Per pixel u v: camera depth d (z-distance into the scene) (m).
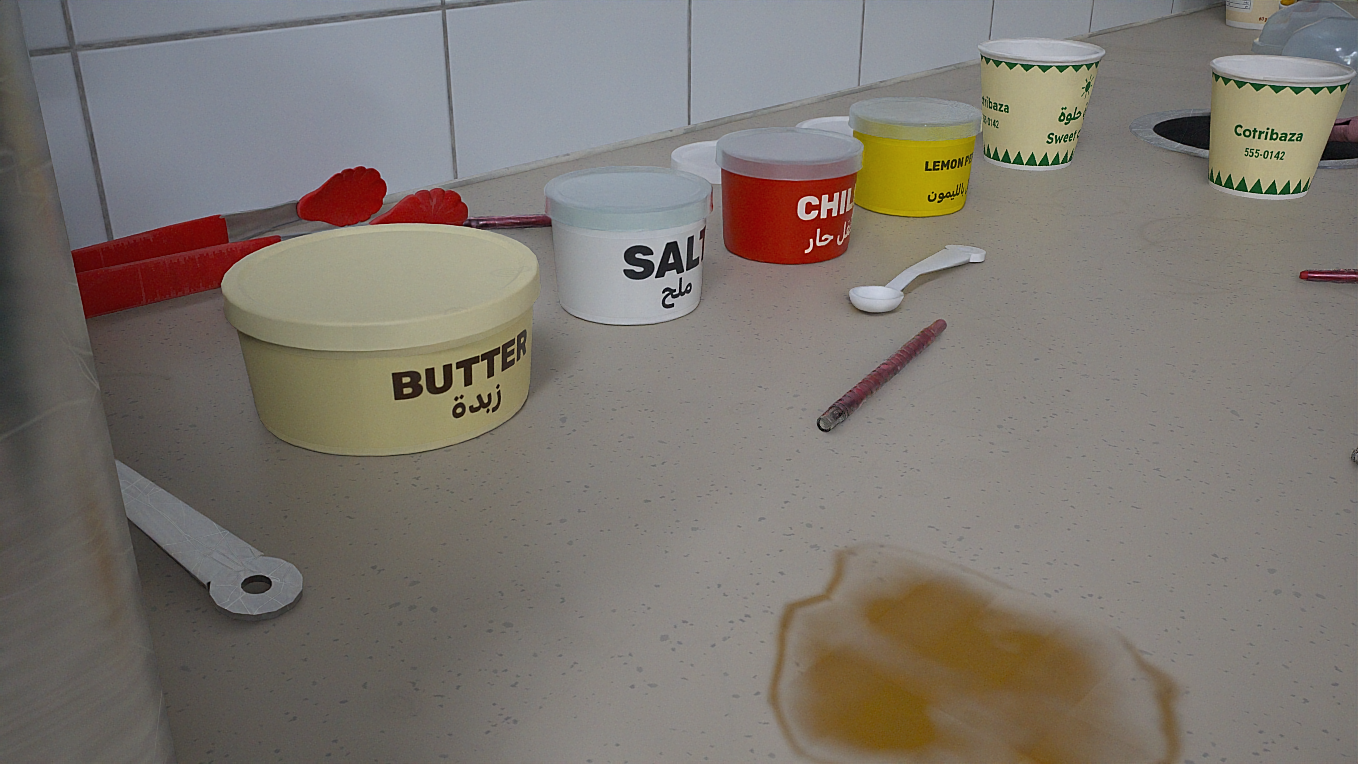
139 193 0.579
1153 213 0.670
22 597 0.122
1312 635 0.319
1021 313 0.530
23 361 0.117
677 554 0.352
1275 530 0.366
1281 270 0.584
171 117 0.580
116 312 0.524
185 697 0.293
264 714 0.288
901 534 0.363
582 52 0.756
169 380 0.460
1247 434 0.425
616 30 0.771
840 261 0.593
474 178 0.718
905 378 0.466
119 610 0.134
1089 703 0.292
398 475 0.394
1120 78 1.038
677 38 0.813
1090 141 0.826
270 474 0.394
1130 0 1.295
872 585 0.338
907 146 0.643
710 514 0.373
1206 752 0.278
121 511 0.135
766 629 0.319
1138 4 1.312
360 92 0.650
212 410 0.437
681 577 0.341
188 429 0.423
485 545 0.356
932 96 0.963
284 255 0.442
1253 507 0.379
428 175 0.697
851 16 0.946
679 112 0.835
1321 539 0.362
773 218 0.577
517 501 0.379
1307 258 0.601
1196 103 0.943
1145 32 1.276
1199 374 0.471
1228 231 0.641
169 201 0.591
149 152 0.577
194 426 0.425
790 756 0.276
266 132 0.617
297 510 0.373
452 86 0.692
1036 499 0.382
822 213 0.578
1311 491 0.388
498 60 0.710
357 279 0.419
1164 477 0.396
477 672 0.302
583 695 0.294
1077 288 0.560
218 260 0.529
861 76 0.979
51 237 0.120
